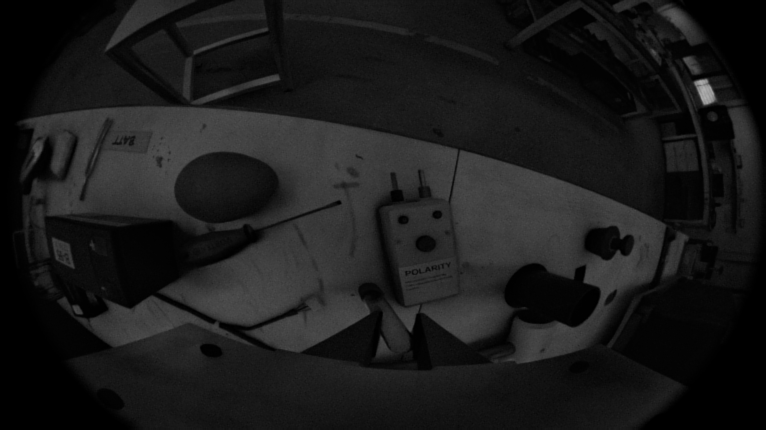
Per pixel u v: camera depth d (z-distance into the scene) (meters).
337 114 1.001
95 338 0.111
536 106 1.222
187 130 0.184
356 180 0.218
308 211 0.197
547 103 1.245
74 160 0.133
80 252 0.077
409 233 0.202
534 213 0.258
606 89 1.239
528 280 0.235
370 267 0.221
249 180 0.155
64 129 0.108
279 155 0.204
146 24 0.192
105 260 0.087
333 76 0.993
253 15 0.883
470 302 0.242
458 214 0.237
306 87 0.971
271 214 0.203
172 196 0.182
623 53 1.759
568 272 0.275
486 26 1.175
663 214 1.760
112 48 0.176
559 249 0.269
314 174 0.211
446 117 1.099
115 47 0.182
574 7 0.562
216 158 0.147
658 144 1.757
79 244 0.078
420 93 1.074
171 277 0.166
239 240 0.179
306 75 0.968
